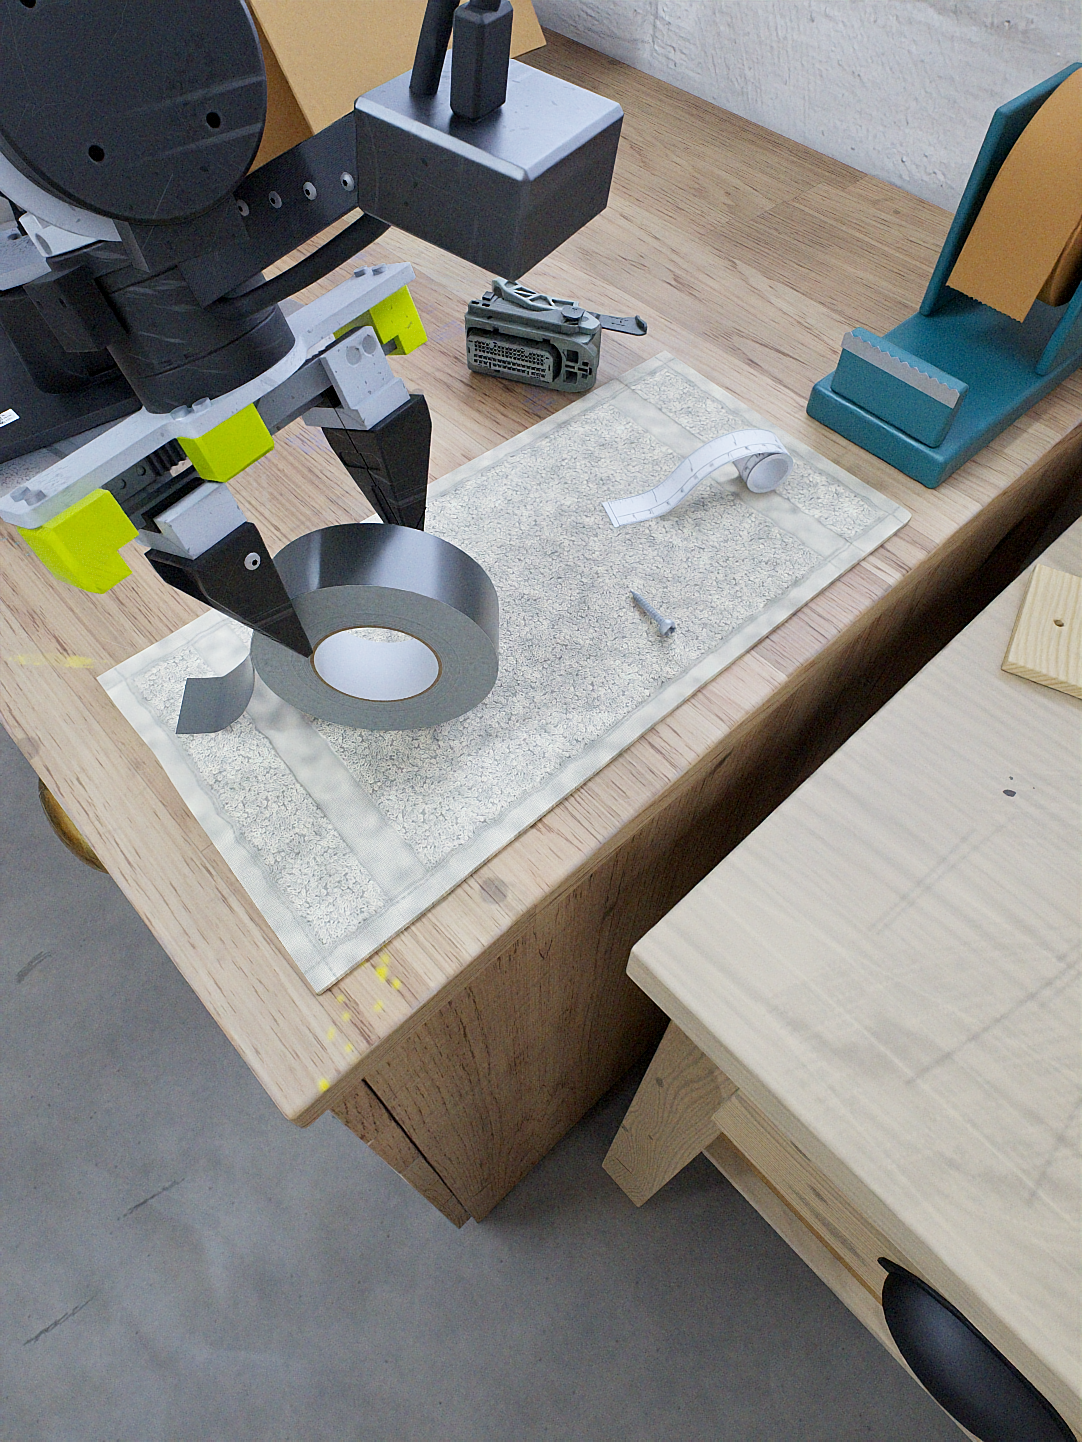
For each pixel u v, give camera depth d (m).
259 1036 0.337
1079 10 0.544
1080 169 0.440
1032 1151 0.362
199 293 0.259
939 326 0.541
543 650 0.431
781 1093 0.374
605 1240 1.081
